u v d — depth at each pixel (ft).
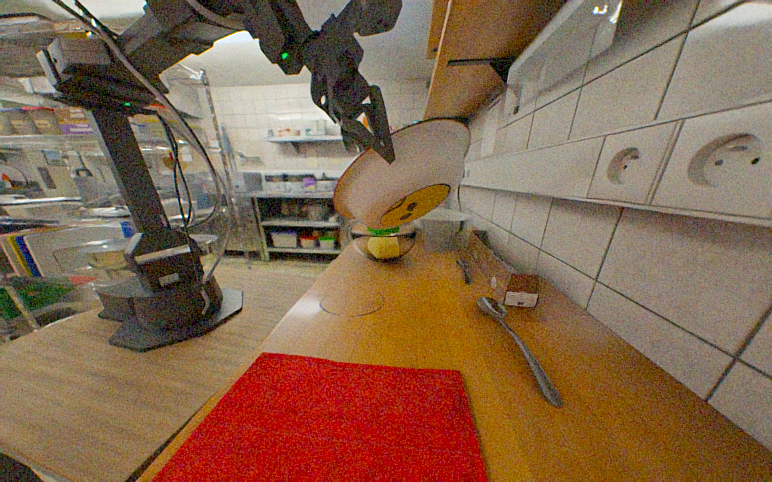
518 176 1.631
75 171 4.394
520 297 1.185
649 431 0.618
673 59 0.825
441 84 2.426
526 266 1.307
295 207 9.845
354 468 0.528
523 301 1.189
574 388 0.743
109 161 1.167
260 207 8.621
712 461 0.553
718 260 0.687
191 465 0.535
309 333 1.006
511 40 1.644
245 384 0.743
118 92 1.085
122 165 1.187
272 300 1.722
